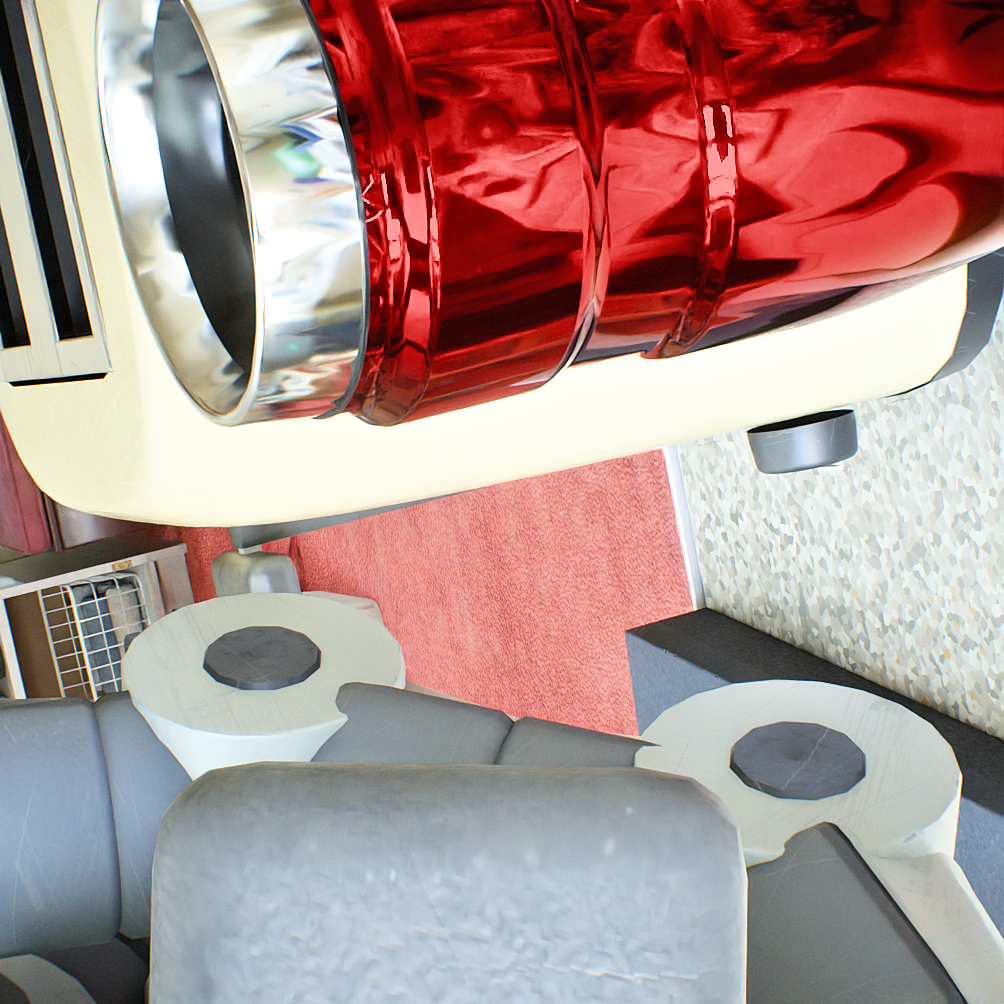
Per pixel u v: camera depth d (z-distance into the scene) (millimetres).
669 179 410
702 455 751
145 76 446
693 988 81
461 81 393
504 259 401
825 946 178
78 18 505
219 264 453
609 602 3127
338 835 82
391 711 202
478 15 396
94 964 223
